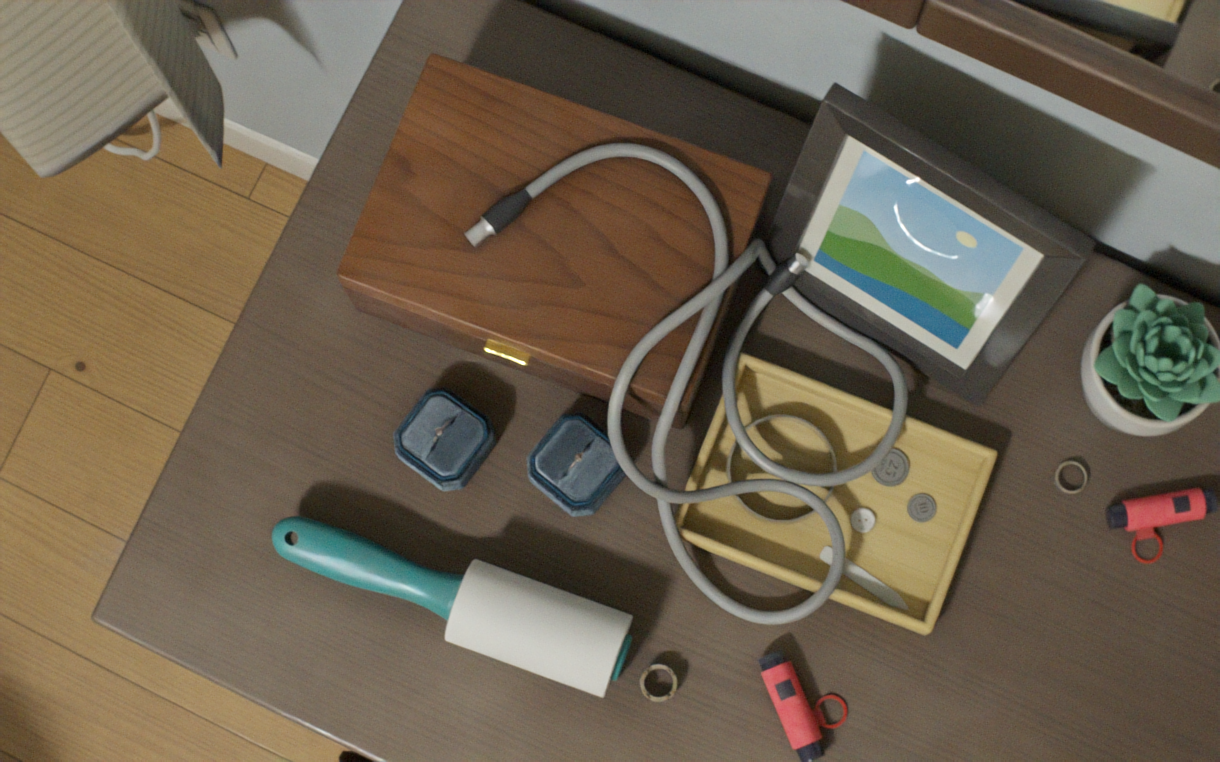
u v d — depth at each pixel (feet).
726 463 4.093
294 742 6.658
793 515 4.091
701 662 4.042
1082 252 3.514
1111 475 4.114
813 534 4.082
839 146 3.669
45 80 4.622
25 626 6.747
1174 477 4.111
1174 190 3.817
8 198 7.077
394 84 4.312
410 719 4.023
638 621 4.061
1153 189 3.860
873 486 4.102
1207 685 4.017
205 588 4.083
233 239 7.034
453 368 4.177
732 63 4.260
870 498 4.096
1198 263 4.113
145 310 6.983
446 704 4.029
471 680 4.039
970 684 4.026
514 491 4.121
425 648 4.053
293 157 6.846
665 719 4.018
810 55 4.023
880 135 3.566
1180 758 3.986
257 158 7.097
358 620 4.067
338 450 4.142
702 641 4.051
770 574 4.056
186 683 6.703
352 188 4.262
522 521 4.107
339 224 4.246
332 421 4.155
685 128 4.283
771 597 4.069
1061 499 4.104
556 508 4.112
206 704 6.687
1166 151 3.664
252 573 4.089
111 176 7.090
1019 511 4.100
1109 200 4.019
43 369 6.941
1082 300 4.194
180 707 6.685
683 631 4.056
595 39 4.329
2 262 7.026
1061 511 4.099
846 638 4.049
